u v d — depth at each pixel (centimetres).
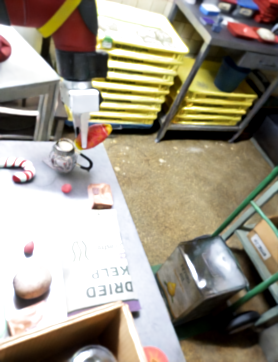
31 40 161.1
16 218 71.1
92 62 66.6
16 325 55.4
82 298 61.3
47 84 102.7
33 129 189.6
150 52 182.7
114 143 219.8
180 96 208.2
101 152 94.0
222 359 149.3
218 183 230.5
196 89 229.4
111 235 72.0
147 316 67.0
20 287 57.1
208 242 143.5
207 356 147.7
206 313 153.0
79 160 88.9
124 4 204.8
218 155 253.4
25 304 60.7
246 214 166.3
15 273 58.9
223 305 167.1
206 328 155.0
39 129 119.2
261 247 165.2
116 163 207.6
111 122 213.2
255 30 208.9
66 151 79.0
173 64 193.5
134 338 48.4
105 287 63.7
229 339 156.6
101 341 59.3
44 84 101.8
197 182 223.3
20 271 58.6
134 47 176.8
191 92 212.5
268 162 269.6
